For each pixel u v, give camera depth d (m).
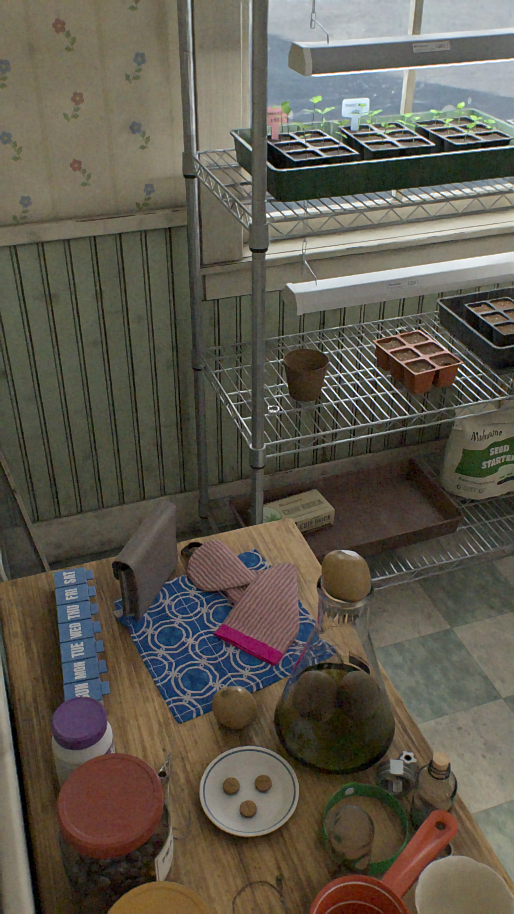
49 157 1.779
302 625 1.074
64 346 2.012
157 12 1.700
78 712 0.851
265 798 0.873
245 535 1.216
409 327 2.223
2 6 1.608
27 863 0.699
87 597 1.072
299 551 1.188
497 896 0.745
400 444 2.550
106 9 1.668
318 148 1.590
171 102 1.801
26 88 1.695
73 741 0.825
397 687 2.002
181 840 0.843
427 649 2.098
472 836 0.848
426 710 1.950
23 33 1.643
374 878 0.745
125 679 1.004
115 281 1.967
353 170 1.529
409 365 1.887
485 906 0.762
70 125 1.759
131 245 1.932
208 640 1.052
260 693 0.988
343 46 1.528
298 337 2.104
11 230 1.812
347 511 2.275
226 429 2.304
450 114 1.819
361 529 2.215
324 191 1.537
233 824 0.847
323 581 0.812
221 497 2.328
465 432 2.229
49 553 2.322
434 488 2.282
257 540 1.207
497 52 1.616
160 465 2.296
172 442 2.267
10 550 2.273
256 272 1.495
